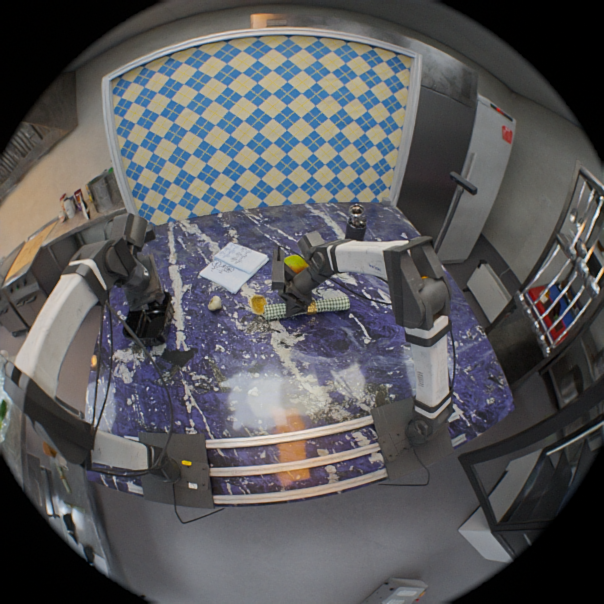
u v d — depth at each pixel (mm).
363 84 710
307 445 524
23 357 113
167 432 515
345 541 882
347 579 655
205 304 778
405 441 490
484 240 2687
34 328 142
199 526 895
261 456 503
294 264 718
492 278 1710
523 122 1135
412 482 1107
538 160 1242
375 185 1155
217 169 954
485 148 1209
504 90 986
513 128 967
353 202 1219
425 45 511
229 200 1095
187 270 876
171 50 388
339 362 666
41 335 142
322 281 627
